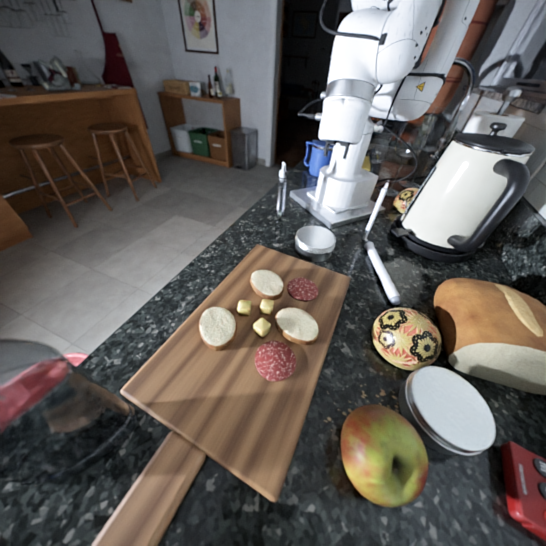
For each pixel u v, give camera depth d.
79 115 2.280
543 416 0.273
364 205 0.613
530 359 0.254
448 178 0.419
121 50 2.343
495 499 0.217
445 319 0.313
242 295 0.359
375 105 0.448
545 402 0.285
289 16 5.393
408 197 0.608
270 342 0.300
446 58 0.380
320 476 0.221
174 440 0.220
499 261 0.498
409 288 0.419
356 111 0.347
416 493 0.182
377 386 0.287
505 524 0.205
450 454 0.235
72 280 1.548
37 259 1.675
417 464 0.186
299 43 5.623
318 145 0.733
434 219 0.454
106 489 0.206
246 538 0.190
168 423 0.230
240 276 0.390
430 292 0.415
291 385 0.264
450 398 0.246
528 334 0.258
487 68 1.166
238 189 2.766
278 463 0.213
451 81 1.099
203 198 2.539
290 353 0.291
